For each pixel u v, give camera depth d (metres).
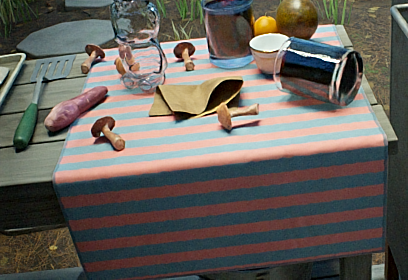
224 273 1.043
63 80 1.031
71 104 0.896
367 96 0.932
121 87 0.994
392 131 0.850
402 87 1.143
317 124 0.871
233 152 0.819
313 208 0.871
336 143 0.827
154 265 0.889
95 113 0.929
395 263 1.377
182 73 1.023
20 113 0.945
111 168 0.803
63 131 0.892
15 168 0.818
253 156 0.816
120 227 0.843
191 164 0.809
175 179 0.814
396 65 1.168
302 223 0.883
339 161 0.835
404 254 1.279
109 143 0.858
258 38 1.007
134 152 0.834
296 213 0.872
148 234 0.856
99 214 0.827
